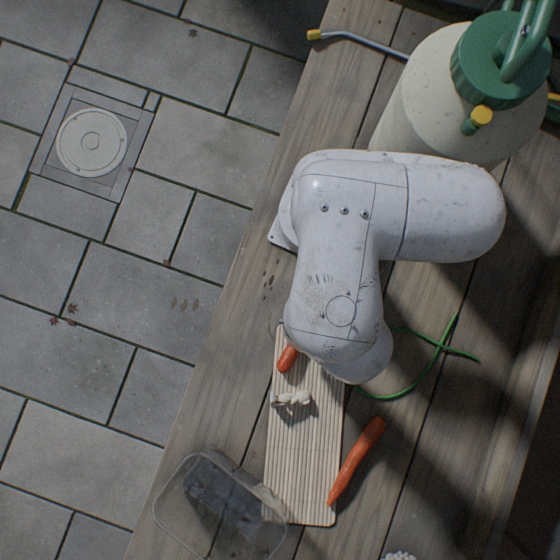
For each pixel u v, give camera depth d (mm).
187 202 1688
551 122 834
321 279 342
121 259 1671
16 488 1609
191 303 1658
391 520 784
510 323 804
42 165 1700
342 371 472
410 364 798
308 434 782
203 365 798
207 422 790
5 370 1638
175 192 1691
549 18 411
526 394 724
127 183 1696
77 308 1656
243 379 796
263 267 812
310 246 348
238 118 1716
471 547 726
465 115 537
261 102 1721
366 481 781
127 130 1714
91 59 1735
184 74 1729
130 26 1745
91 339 1646
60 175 1697
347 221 343
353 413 791
